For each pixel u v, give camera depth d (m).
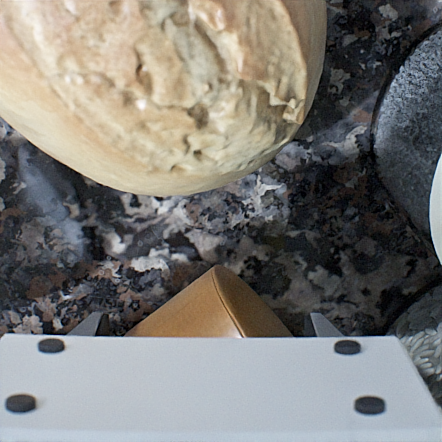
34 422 0.156
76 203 0.305
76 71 0.209
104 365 0.186
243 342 0.203
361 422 0.160
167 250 0.320
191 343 0.201
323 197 0.328
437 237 0.268
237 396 0.172
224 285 0.288
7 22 0.203
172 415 0.162
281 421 0.160
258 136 0.238
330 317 0.347
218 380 0.180
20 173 0.296
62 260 0.311
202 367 0.187
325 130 0.319
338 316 0.348
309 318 0.289
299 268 0.336
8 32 0.203
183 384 0.177
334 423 0.160
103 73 0.210
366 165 0.328
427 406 0.167
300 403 0.169
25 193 0.299
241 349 0.198
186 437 0.154
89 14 0.203
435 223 0.267
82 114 0.214
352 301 0.347
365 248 0.340
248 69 0.221
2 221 0.300
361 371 0.185
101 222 0.310
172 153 0.229
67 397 0.168
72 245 0.310
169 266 0.322
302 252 0.334
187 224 0.318
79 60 0.207
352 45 0.310
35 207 0.302
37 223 0.304
